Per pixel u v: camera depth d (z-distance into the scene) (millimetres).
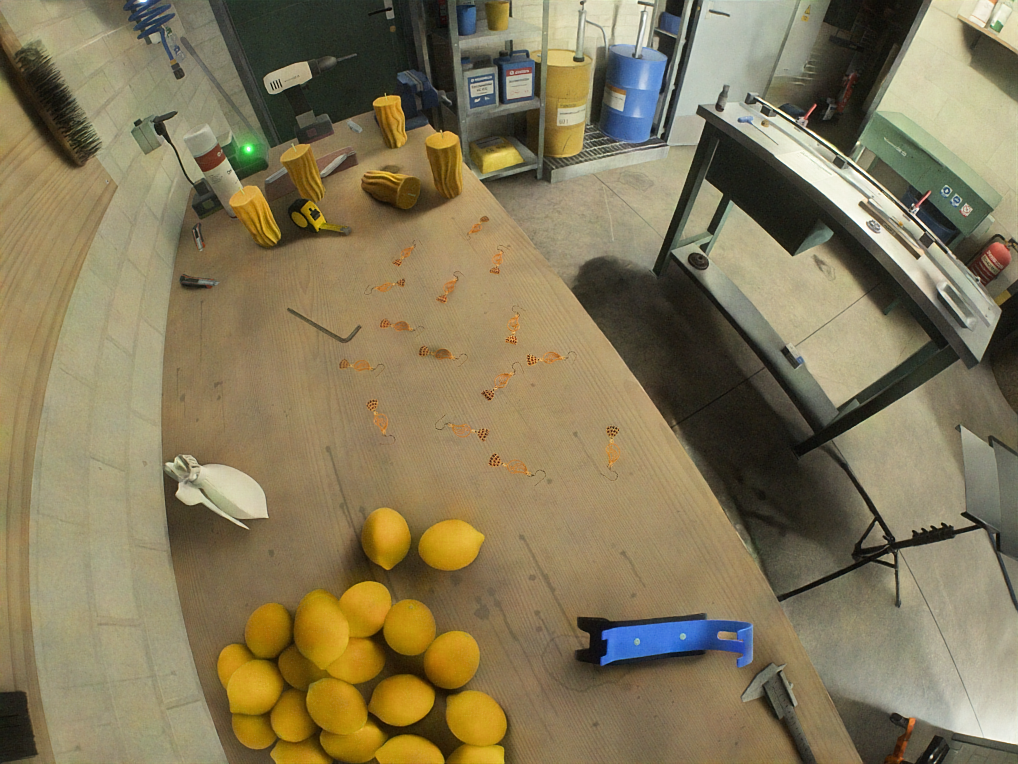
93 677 198
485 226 703
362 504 461
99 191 438
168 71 803
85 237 393
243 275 670
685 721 324
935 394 1469
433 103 920
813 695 315
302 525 446
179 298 652
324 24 1367
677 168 2342
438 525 406
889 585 1056
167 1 789
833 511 1239
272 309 621
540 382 542
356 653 329
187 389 545
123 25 516
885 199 844
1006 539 432
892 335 1663
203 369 564
